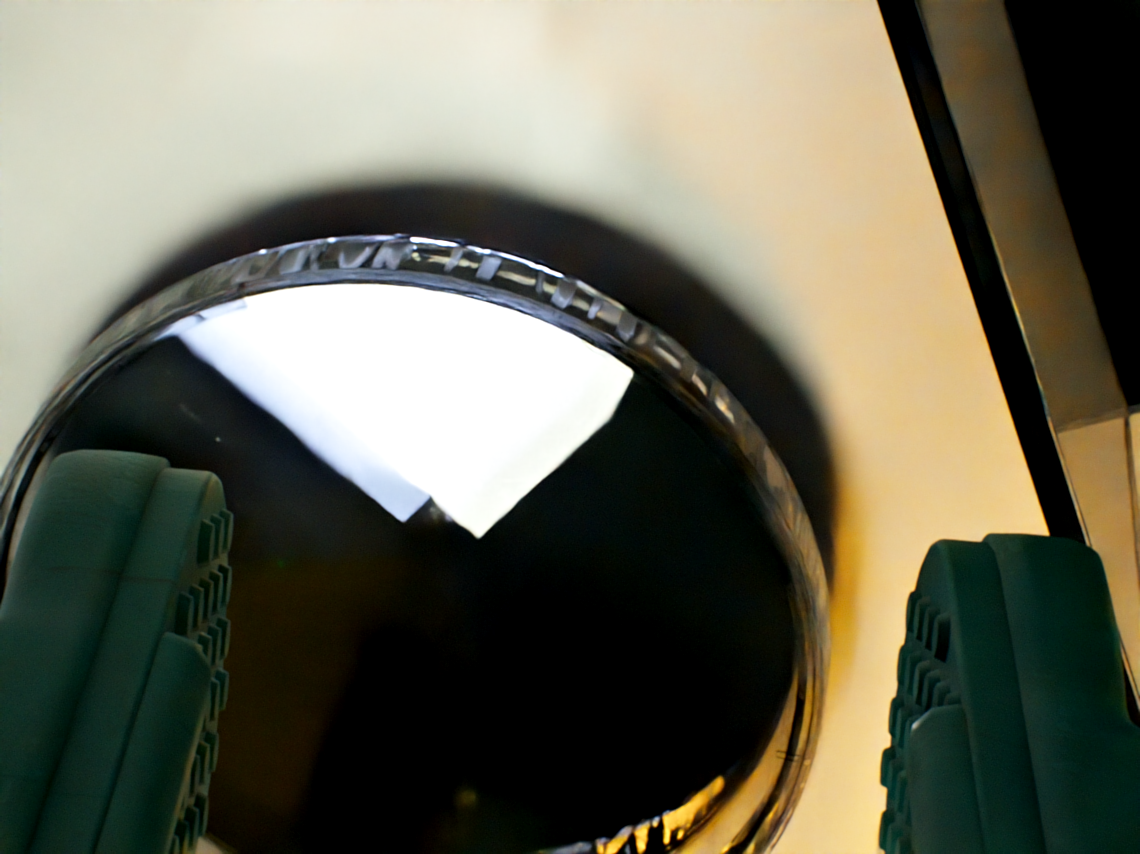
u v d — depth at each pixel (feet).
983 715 0.533
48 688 0.511
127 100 0.970
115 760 0.500
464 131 0.959
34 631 0.527
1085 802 0.506
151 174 0.981
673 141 0.951
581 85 0.946
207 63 0.960
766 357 0.981
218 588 0.600
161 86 0.966
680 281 0.973
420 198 0.972
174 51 0.960
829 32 0.928
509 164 0.962
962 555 0.584
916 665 0.602
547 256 0.975
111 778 0.495
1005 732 0.529
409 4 0.942
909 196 0.949
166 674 0.526
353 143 0.966
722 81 0.940
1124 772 0.516
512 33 0.942
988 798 0.510
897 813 0.618
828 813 1.059
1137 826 0.502
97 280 1.001
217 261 0.992
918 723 0.539
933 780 0.519
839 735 1.044
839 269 0.964
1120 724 0.531
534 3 0.936
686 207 0.961
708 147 0.950
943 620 0.566
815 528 1.008
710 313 0.977
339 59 0.953
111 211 0.989
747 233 0.962
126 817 0.488
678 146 0.952
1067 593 0.570
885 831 0.622
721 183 0.955
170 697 0.521
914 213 0.951
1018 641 0.554
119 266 0.998
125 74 0.966
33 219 0.994
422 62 0.950
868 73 0.932
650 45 0.937
